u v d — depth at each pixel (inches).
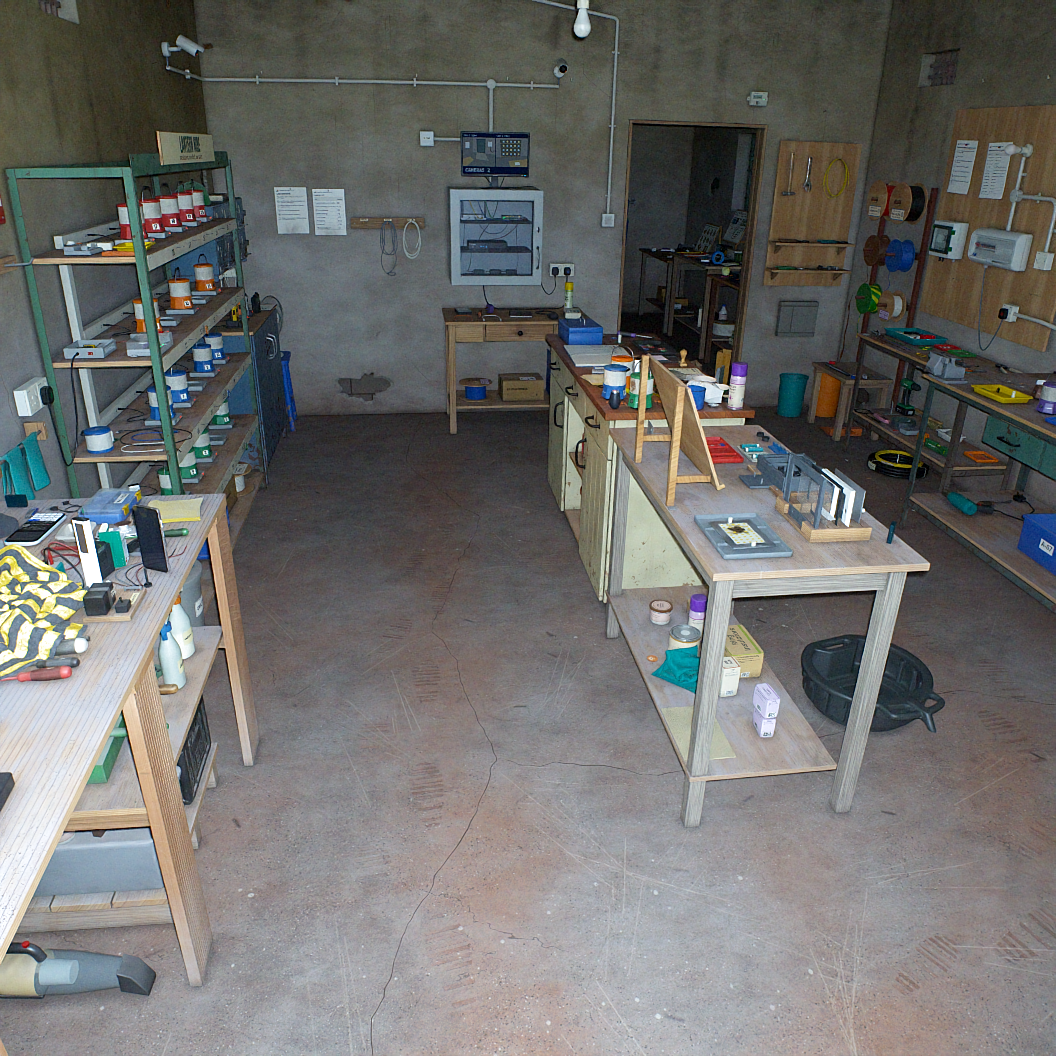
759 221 238.86
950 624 142.69
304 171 217.75
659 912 87.40
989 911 87.59
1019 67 173.91
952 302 199.10
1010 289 178.88
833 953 82.90
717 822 99.46
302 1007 76.56
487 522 177.91
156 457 119.87
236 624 100.95
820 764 97.33
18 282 105.73
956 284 197.22
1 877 45.45
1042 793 104.37
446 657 130.76
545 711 118.76
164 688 83.77
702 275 377.11
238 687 101.80
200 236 138.23
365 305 234.25
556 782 105.46
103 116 137.16
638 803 102.25
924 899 89.11
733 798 103.25
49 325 114.91
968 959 82.17
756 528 91.37
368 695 121.29
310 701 119.71
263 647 132.19
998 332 183.47
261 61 205.71
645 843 96.28
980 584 156.29
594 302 242.42
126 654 66.09
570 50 214.02
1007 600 150.77
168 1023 74.57
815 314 250.56
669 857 94.37
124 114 147.85
